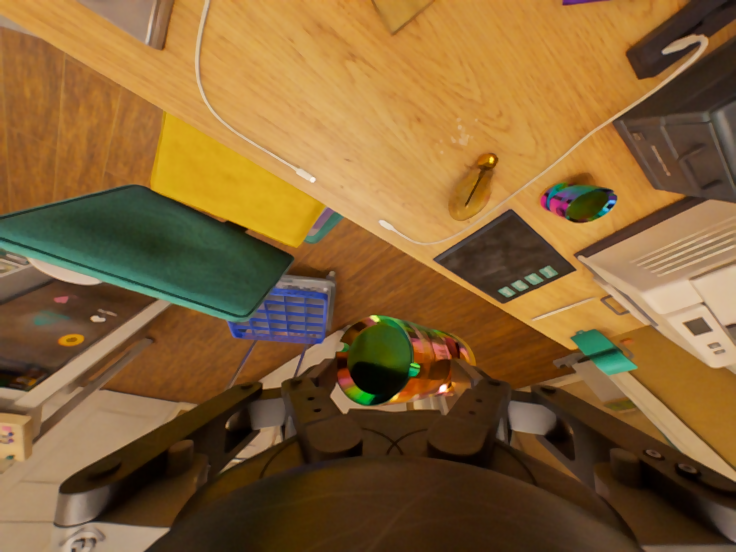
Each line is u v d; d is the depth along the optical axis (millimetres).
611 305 585
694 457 682
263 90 294
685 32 245
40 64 779
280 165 355
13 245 341
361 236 1248
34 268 1176
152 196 529
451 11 249
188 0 243
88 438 2310
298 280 1243
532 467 54
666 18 253
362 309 1671
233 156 420
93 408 2468
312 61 276
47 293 1226
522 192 385
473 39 263
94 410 2462
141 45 266
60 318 1184
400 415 77
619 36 262
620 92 296
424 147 339
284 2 244
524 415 92
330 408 72
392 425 71
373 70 281
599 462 66
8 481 1923
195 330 1844
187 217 540
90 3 231
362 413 79
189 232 516
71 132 914
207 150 418
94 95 836
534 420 90
